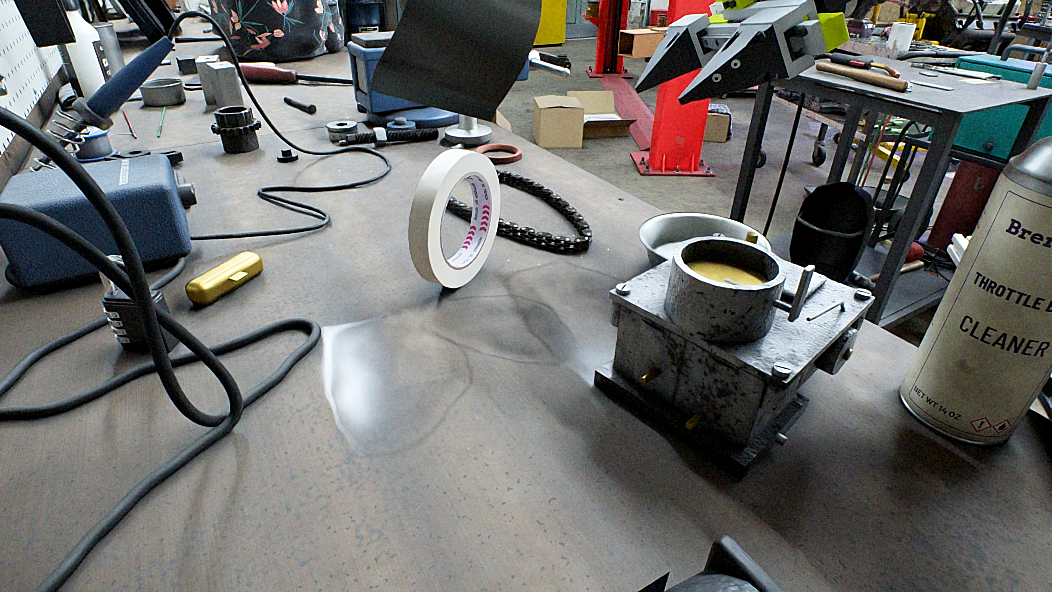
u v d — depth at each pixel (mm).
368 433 336
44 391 359
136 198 458
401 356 399
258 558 266
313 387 370
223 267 462
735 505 297
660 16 7030
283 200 617
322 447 326
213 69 916
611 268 514
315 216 598
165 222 477
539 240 546
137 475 305
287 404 356
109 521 273
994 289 296
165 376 289
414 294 470
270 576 258
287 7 1296
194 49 1513
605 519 289
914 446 334
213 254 522
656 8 8795
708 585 93
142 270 266
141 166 503
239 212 603
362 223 585
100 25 1148
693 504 298
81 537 272
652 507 296
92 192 243
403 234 565
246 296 462
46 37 694
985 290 300
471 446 329
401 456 322
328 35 1431
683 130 3351
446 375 383
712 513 293
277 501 294
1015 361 301
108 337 410
